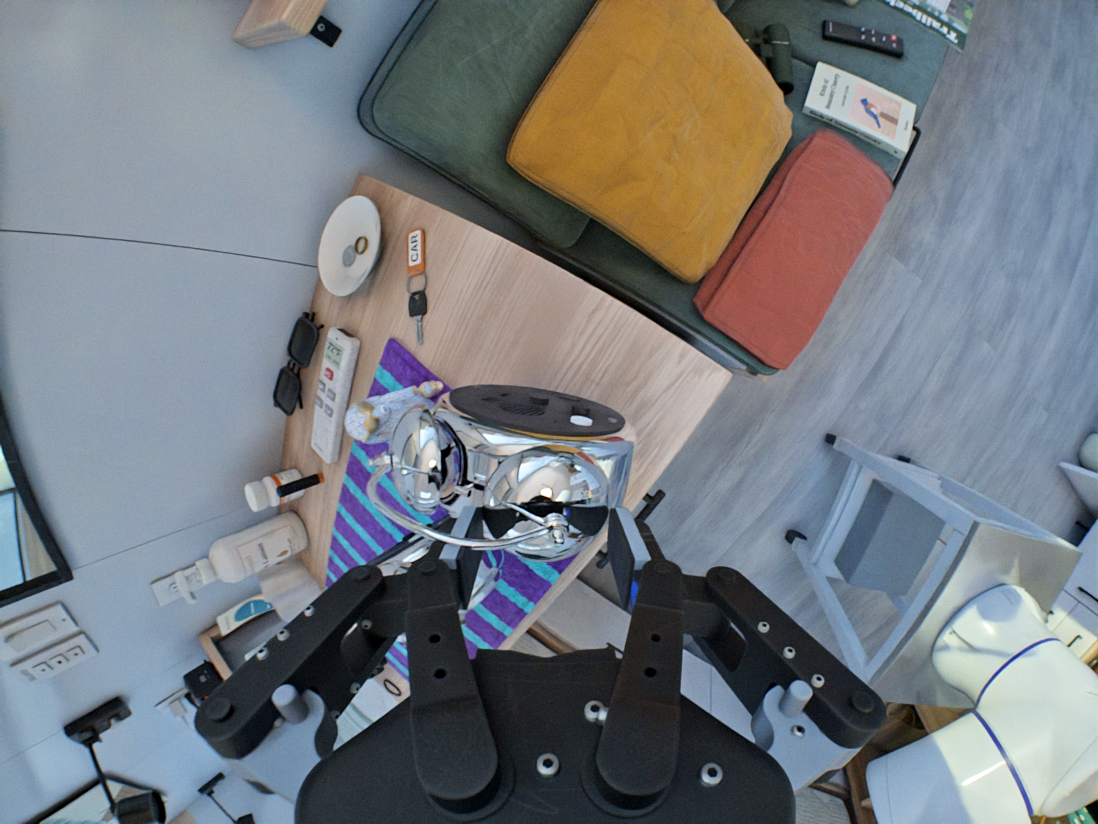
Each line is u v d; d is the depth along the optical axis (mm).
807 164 400
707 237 442
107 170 96
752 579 994
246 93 153
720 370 218
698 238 438
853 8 300
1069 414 514
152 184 133
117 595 214
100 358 152
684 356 225
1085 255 405
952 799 123
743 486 967
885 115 337
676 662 54
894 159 365
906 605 563
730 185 402
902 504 550
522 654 63
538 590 291
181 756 366
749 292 472
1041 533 280
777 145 381
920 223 657
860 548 612
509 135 326
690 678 920
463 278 271
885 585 577
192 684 309
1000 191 517
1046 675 133
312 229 296
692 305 531
